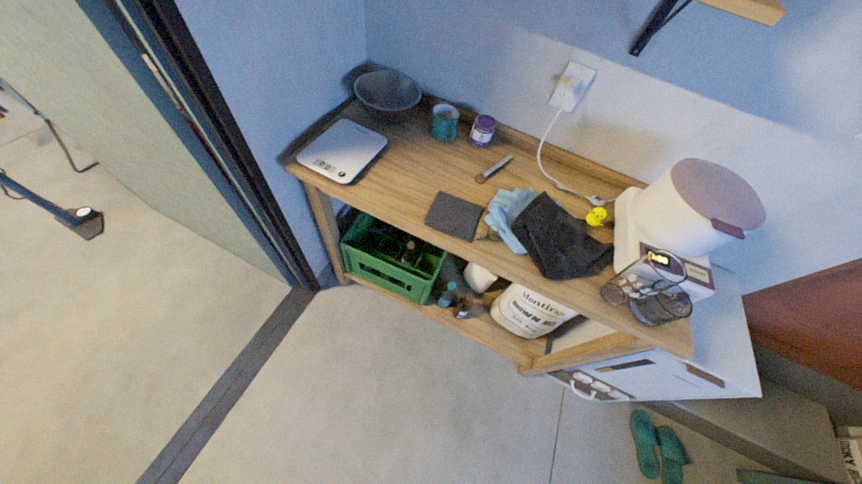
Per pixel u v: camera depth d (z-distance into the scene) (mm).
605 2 606
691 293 644
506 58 765
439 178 788
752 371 783
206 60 497
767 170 713
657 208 648
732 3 406
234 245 1249
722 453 1310
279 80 656
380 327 1365
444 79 880
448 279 1381
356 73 920
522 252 683
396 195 732
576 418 1291
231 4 496
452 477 1110
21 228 1346
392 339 1345
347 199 724
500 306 1207
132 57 500
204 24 471
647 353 823
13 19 555
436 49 822
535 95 806
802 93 587
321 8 679
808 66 556
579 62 705
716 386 804
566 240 706
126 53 490
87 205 1455
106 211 1454
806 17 514
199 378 1149
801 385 1263
